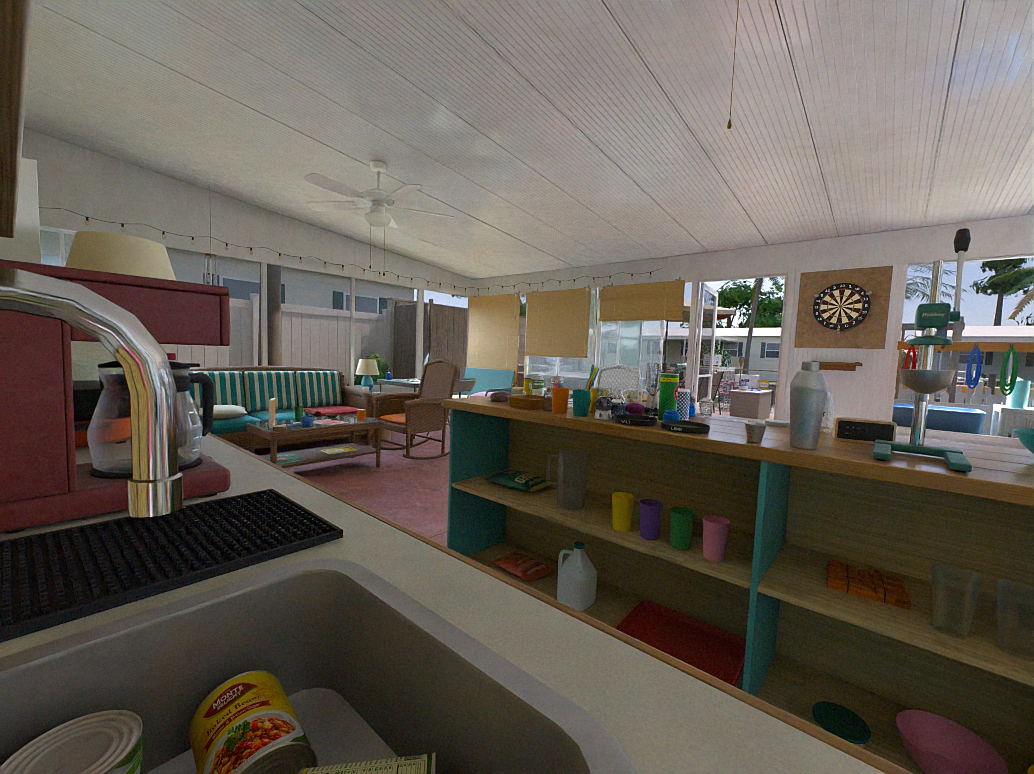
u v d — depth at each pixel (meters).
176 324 0.651
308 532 0.567
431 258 6.483
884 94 2.333
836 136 2.724
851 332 4.193
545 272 6.553
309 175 3.134
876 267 4.057
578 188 3.769
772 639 1.514
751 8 1.907
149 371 0.220
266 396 4.789
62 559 0.483
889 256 4.004
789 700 1.357
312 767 0.373
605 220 4.418
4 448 0.533
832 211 3.732
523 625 0.404
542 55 2.295
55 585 0.426
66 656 0.345
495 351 7.128
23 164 1.604
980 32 1.912
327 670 0.490
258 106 3.016
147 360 0.219
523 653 0.366
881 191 3.327
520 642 0.380
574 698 0.320
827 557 1.444
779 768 0.271
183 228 4.502
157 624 0.388
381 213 3.630
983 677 1.241
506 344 6.971
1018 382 3.611
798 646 1.535
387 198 3.524
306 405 5.112
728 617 1.683
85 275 0.574
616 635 0.394
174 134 3.519
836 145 2.814
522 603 0.440
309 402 5.131
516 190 3.928
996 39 1.939
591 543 2.074
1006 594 1.207
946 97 2.336
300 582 0.480
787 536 1.546
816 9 1.881
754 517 1.613
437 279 7.014
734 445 1.254
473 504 2.226
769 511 1.289
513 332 6.867
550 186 3.784
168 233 4.414
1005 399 4.957
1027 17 1.822
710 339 5.794
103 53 2.619
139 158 4.027
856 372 4.188
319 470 4.051
